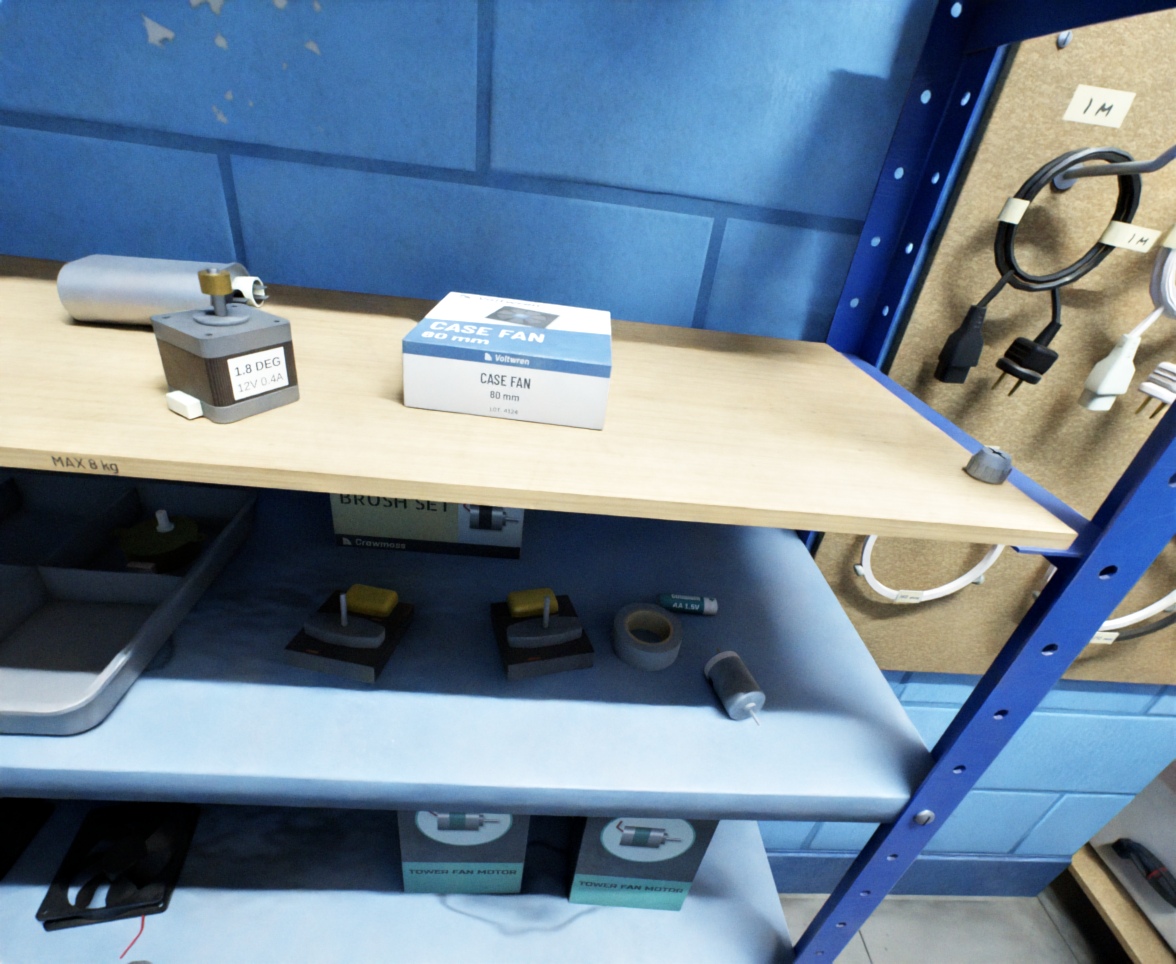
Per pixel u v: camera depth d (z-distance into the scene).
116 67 0.408
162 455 0.221
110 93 0.415
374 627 0.374
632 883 0.520
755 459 0.280
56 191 0.446
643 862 0.501
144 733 0.329
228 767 0.318
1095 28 0.403
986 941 1.036
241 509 0.465
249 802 0.329
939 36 0.396
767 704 0.401
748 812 0.352
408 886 0.526
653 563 0.525
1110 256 0.484
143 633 0.347
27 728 0.312
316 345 0.344
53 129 0.426
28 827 0.540
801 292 0.505
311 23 0.399
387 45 0.407
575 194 0.462
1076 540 0.266
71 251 0.468
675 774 0.347
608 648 0.429
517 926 0.521
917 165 0.437
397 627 0.390
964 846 1.014
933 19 0.391
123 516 0.467
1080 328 0.516
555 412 0.282
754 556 0.553
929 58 0.402
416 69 0.415
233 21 0.397
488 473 0.239
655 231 0.477
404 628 0.401
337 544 0.492
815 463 0.284
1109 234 0.448
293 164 0.443
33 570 0.385
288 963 0.479
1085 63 0.414
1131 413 0.562
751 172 0.456
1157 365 0.537
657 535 0.564
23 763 0.307
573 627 0.394
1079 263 0.462
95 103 0.418
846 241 0.485
